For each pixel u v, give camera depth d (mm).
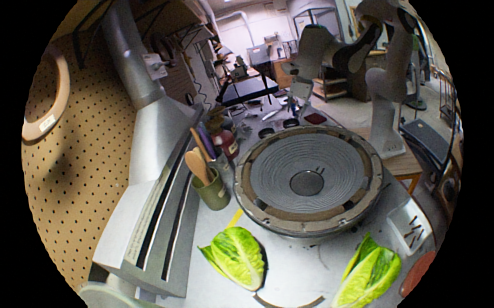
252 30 4015
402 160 535
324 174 342
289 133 418
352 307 132
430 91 1900
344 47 369
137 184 325
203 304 239
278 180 358
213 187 412
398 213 250
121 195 318
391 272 122
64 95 153
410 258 151
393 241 211
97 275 173
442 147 721
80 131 240
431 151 799
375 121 580
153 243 242
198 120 726
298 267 263
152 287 203
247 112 1039
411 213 228
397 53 372
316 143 383
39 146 121
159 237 264
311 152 383
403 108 1874
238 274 243
